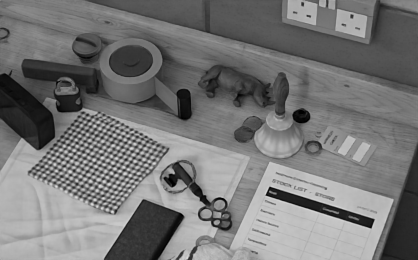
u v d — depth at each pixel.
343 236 1.723
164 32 1.922
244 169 1.817
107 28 1.972
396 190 1.783
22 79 1.957
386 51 1.803
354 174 1.806
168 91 1.868
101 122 1.882
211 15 1.895
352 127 1.868
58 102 1.885
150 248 1.706
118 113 1.901
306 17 1.751
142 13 1.959
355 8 1.697
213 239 1.728
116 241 1.719
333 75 1.842
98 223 1.756
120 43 1.932
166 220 1.738
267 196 1.775
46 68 1.911
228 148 1.847
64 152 1.843
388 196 1.776
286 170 1.807
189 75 1.953
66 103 1.883
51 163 1.829
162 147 1.842
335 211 1.753
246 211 1.765
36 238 1.741
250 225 1.741
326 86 1.869
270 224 1.741
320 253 1.704
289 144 1.826
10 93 1.838
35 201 1.787
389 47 1.794
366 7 1.687
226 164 1.824
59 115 1.900
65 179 1.805
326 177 1.803
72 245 1.731
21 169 1.829
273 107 1.901
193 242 1.729
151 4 1.932
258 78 1.920
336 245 1.713
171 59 1.970
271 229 1.735
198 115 1.894
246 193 1.787
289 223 1.741
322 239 1.720
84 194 1.784
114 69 1.893
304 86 1.890
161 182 1.800
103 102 1.918
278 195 1.776
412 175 2.013
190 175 1.812
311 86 1.884
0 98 1.854
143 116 1.896
